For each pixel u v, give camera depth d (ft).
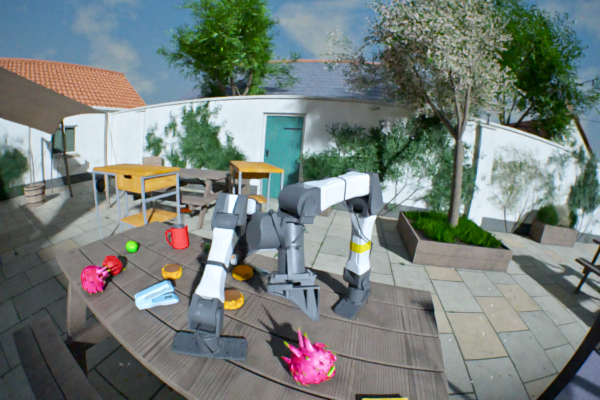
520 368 2.837
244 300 2.377
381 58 10.213
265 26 17.279
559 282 5.898
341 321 2.171
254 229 1.399
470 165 12.951
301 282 1.673
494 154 12.508
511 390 2.382
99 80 20.481
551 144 10.724
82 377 1.346
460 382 3.082
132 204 12.728
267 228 1.382
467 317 5.140
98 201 12.350
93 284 1.753
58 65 14.565
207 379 1.316
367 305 2.448
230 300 2.199
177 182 7.184
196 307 1.542
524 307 5.006
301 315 2.234
